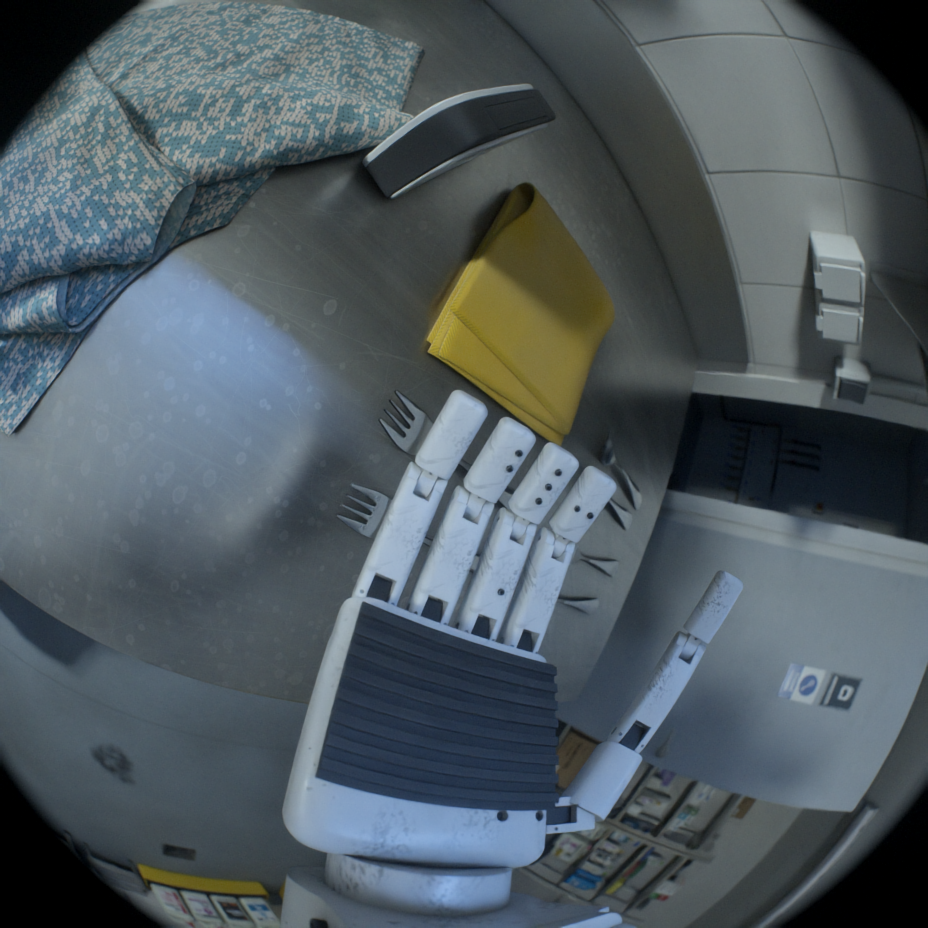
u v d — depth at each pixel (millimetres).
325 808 58
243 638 156
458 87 182
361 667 92
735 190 289
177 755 724
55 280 63
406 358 202
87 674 536
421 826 64
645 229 394
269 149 112
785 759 653
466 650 112
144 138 67
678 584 1309
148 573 121
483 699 103
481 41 180
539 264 245
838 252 226
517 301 237
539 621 142
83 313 81
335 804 60
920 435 1416
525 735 97
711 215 330
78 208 55
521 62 214
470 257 220
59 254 56
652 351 427
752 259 363
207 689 852
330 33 106
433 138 124
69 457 90
